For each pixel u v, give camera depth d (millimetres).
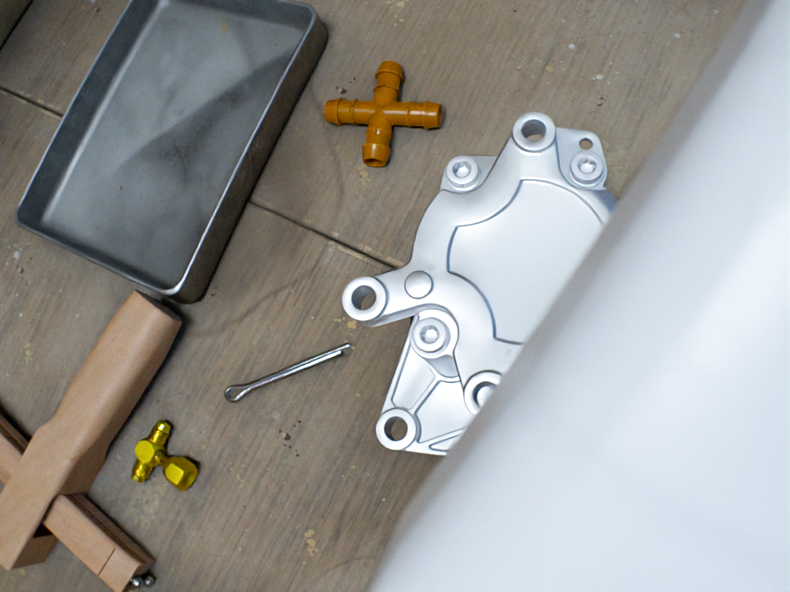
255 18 455
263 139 413
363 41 439
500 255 259
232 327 407
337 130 425
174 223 428
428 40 429
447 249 262
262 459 384
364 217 407
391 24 438
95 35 491
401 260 396
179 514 385
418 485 364
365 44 438
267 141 418
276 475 380
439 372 307
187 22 469
